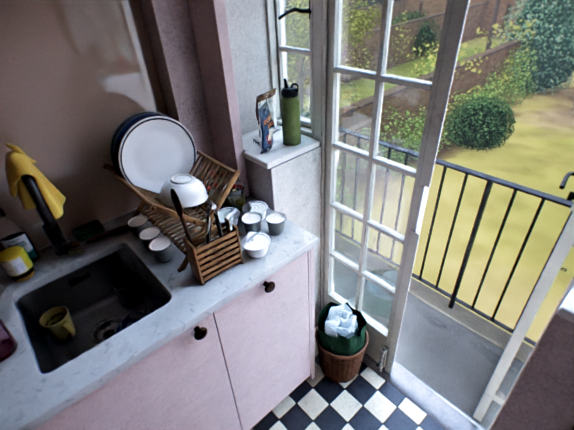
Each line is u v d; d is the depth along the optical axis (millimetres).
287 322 1408
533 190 1508
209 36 1192
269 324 1328
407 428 1592
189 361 1113
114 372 905
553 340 779
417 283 2260
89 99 1215
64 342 1235
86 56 1161
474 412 1582
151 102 1354
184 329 1009
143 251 1263
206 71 1297
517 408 930
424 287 2230
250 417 1521
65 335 1220
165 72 1271
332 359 1648
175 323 1000
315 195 1566
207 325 1100
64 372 898
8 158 975
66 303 1276
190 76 1314
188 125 1387
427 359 1852
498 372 1390
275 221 1262
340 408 1676
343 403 1694
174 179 1141
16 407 833
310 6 1211
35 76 1096
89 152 1282
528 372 859
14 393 861
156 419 1121
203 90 1369
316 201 1589
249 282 1115
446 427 1582
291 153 1366
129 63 1251
